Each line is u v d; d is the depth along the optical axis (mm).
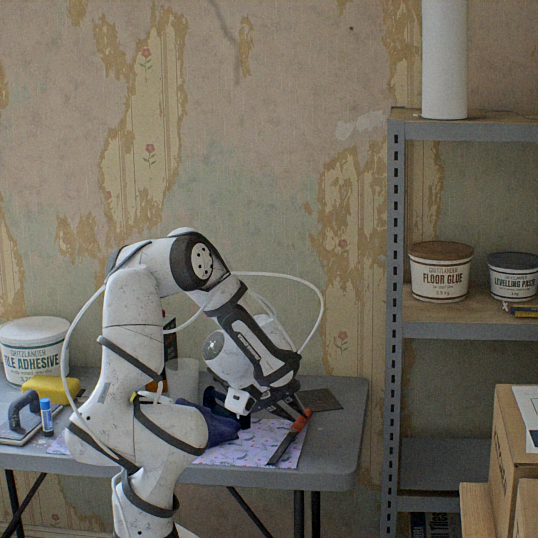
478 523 1906
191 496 2856
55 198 2666
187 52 2499
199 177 2586
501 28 2358
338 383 2589
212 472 2110
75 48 2541
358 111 2474
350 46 2431
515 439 1718
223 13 2457
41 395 2465
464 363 2613
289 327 2662
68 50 2545
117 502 1640
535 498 1525
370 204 2535
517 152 2437
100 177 2629
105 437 1610
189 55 2500
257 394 2124
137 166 2604
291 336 2668
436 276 2336
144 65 2526
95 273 2708
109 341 1648
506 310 2275
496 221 2495
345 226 2561
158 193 2616
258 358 1965
